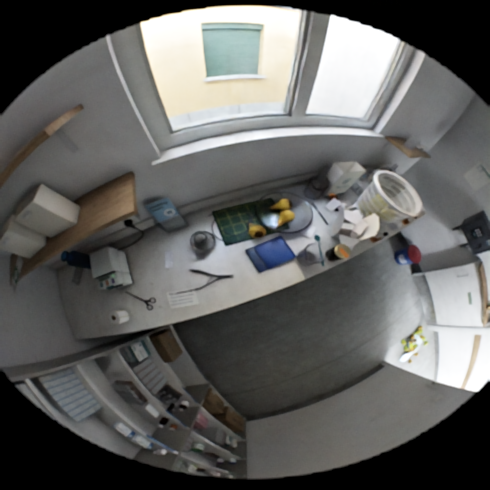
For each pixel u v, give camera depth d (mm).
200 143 429
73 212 317
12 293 230
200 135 422
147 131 311
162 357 958
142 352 762
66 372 202
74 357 329
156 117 292
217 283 652
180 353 1128
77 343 485
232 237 720
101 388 346
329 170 665
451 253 993
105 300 597
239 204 785
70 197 342
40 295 423
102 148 268
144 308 600
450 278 953
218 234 728
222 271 670
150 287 635
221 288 645
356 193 828
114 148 291
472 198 577
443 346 925
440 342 1014
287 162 649
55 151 177
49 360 207
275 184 784
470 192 575
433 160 806
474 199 557
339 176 625
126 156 337
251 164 595
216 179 616
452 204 834
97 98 125
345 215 634
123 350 689
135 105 221
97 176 343
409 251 1389
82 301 581
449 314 907
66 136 163
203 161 492
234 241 714
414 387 437
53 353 275
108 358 519
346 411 596
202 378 1075
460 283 813
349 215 628
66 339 429
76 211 331
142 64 102
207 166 524
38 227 241
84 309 566
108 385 410
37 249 285
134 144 313
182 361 1140
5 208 148
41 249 298
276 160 614
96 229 331
